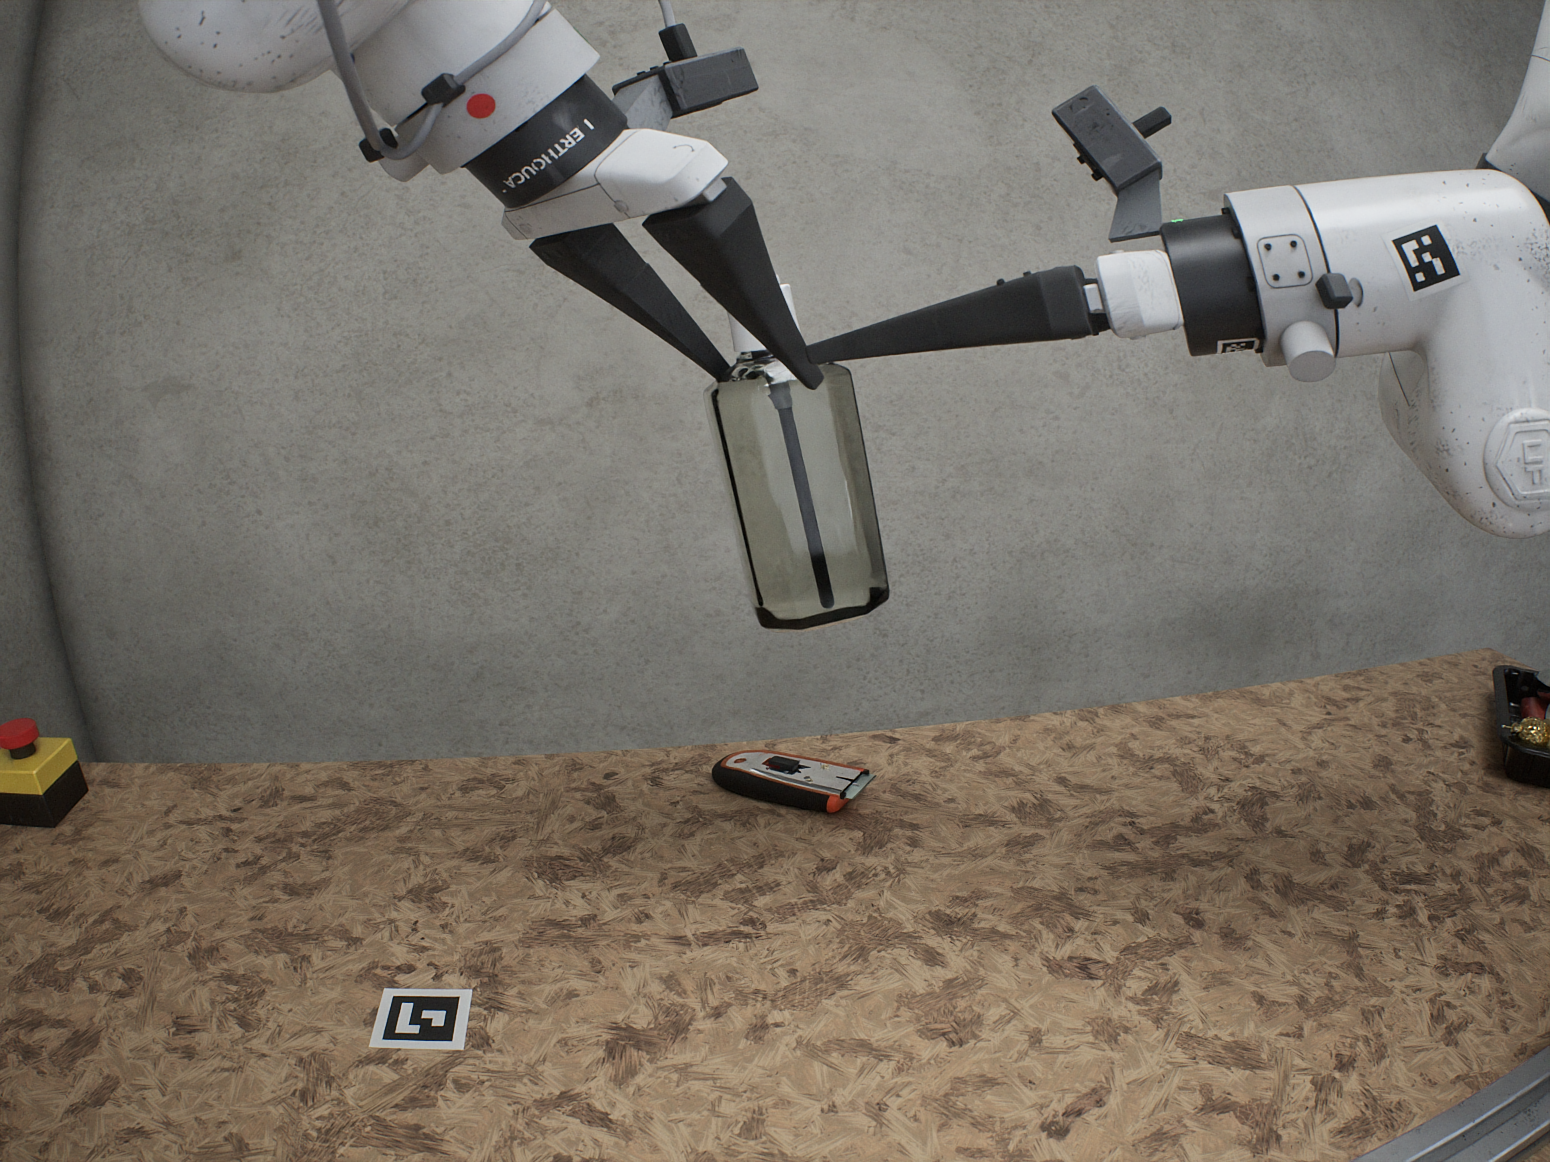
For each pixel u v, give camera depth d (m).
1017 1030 0.401
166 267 0.744
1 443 0.714
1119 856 0.550
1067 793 0.637
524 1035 0.401
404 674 0.916
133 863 0.511
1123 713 0.768
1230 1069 0.351
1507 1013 0.333
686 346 0.407
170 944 0.434
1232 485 0.989
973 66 0.802
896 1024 0.412
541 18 0.264
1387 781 0.605
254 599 0.866
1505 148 0.243
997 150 0.835
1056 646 1.017
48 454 0.776
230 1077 0.340
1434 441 0.276
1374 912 0.451
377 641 0.901
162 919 0.456
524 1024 0.409
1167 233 0.301
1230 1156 0.296
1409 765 0.625
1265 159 0.870
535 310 0.826
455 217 0.785
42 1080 0.299
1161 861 0.539
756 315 0.339
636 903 0.520
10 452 0.733
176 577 0.844
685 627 0.945
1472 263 0.238
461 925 0.489
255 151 0.725
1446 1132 0.239
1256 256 0.274
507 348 0.833
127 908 0.460
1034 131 0.832
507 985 0.439
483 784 0.662
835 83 0.793
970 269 0.871
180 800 0.604
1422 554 1.071
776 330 0.351
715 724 0.984
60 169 0.680
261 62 0.176
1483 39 0.839
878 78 0.796
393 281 0.794
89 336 0.748
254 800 0.616
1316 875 0.500
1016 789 0.647
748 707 0.983
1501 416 0.247
